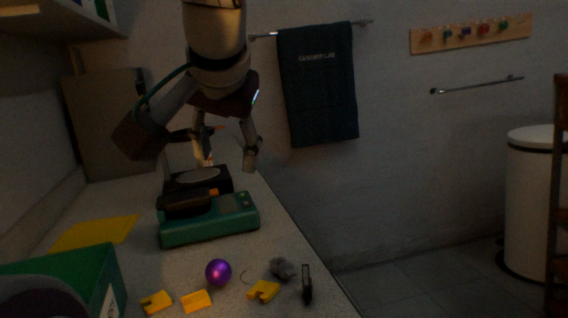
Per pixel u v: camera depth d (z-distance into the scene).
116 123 1.352
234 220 0.801
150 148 0.244
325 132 1.920
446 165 2.211
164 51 1.757
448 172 2.225
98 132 1.347
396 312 1.828
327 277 0.621
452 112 2.137
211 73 0.269
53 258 0.602
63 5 0.760
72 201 1.194
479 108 2.166
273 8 1.810
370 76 1.988
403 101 2.060
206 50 0.256
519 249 1.904
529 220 1.823
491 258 2.139
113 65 1.727
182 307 0.596
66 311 0.132
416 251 2.293
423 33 1.979
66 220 1.045
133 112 0.232
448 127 2.154
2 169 0.860
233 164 1.363
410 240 2.266
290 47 1.781
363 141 2.067
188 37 0.254
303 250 0.715
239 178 1.195
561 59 2.199
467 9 2.010
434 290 1.944
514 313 1.716
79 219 1.039
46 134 1.147
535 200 1.779
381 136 2.082
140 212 1.027
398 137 2.105
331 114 1.903
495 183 2.312
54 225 1.021
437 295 1.904
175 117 1.837
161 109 0.256
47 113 1.187
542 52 2.163
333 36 1.816
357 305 1.917
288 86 1.822
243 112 0.305
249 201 0.849
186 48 0.279
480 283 1.946
